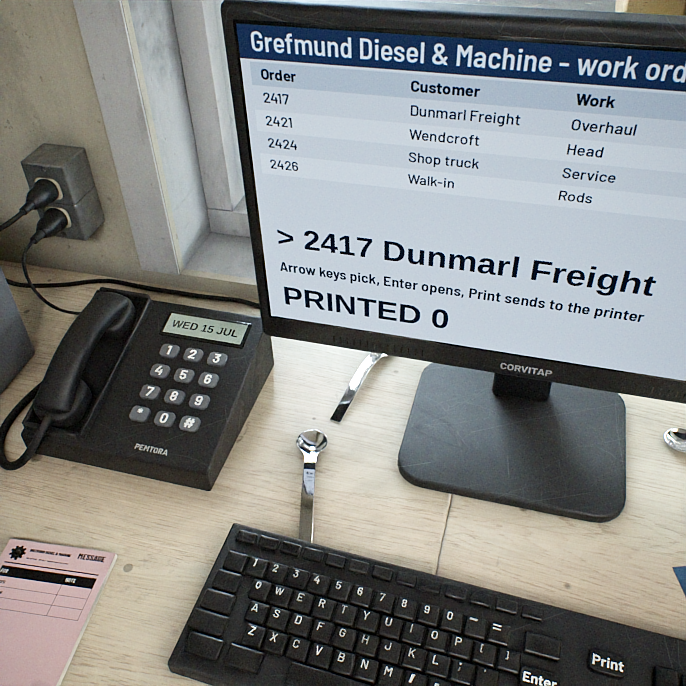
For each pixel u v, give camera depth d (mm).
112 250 988
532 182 583
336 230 664
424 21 527
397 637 596
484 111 556
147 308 841
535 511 709
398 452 769
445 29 527
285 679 583
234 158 994
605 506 696
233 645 598
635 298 625
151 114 847
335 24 546
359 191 631
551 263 625
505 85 540
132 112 834
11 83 859
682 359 652
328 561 646
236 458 770
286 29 557
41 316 957
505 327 683
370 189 627
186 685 597
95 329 782
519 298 657
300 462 763
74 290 996
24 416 825
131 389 788
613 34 499
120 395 785
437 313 694
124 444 750
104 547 695
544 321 666
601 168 560
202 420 757
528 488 715
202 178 996
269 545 660
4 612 643
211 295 968
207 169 984
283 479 748
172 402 770
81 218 904
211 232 1054
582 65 516
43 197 857
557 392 809
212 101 916
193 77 902
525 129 557
